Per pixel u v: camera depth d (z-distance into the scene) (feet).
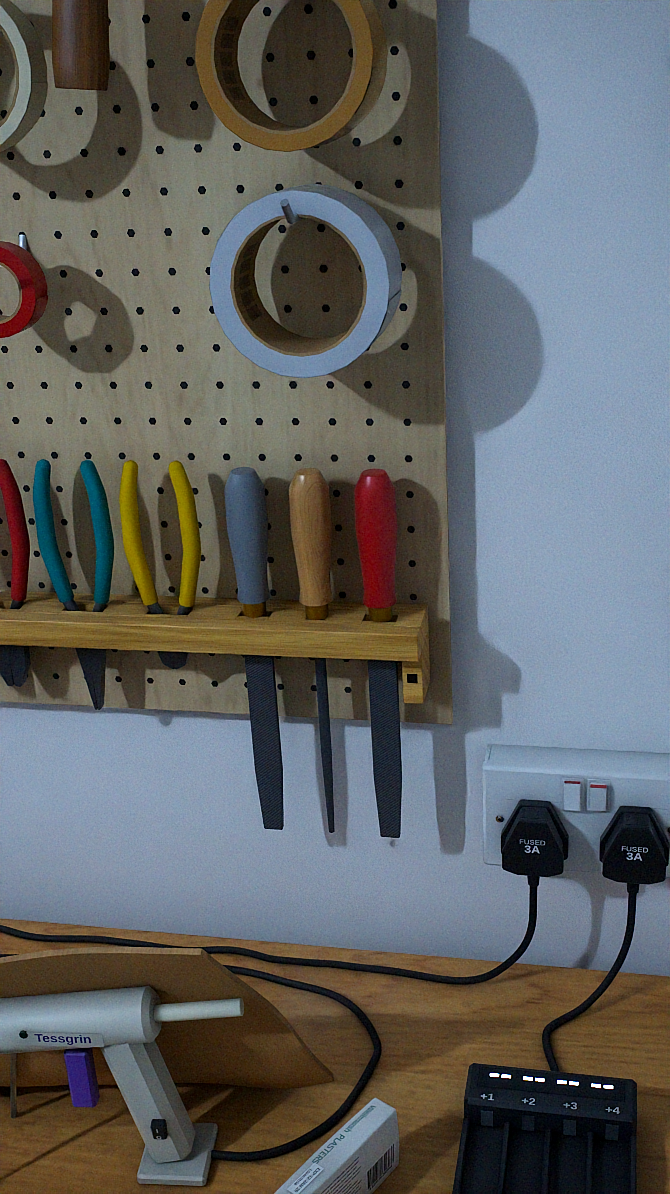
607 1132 2.794
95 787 3.512
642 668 3.059
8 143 2.616
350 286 2.768
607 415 2.837
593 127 2.611
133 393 2.963
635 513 2.913
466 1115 2.861
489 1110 2.838
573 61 2.570
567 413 2.852
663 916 3.322
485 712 3.188
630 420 2.831
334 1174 2.628
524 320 2.790
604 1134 2.801
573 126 2.617
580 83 2.583
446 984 3.342
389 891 3.459
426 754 3.268
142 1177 2.812
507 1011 3.241
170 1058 2.917
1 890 3.724
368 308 2.540
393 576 2.919
